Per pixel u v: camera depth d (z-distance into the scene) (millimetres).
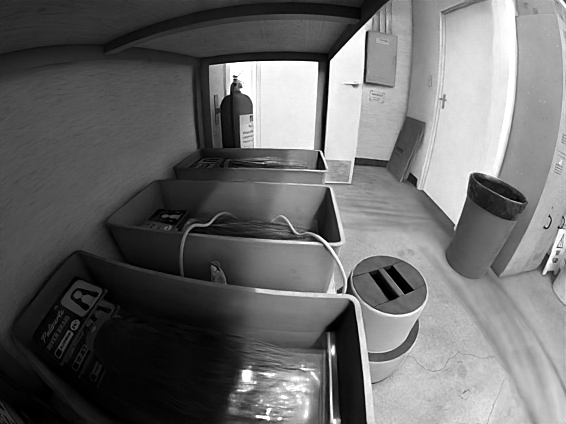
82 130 268
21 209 152
